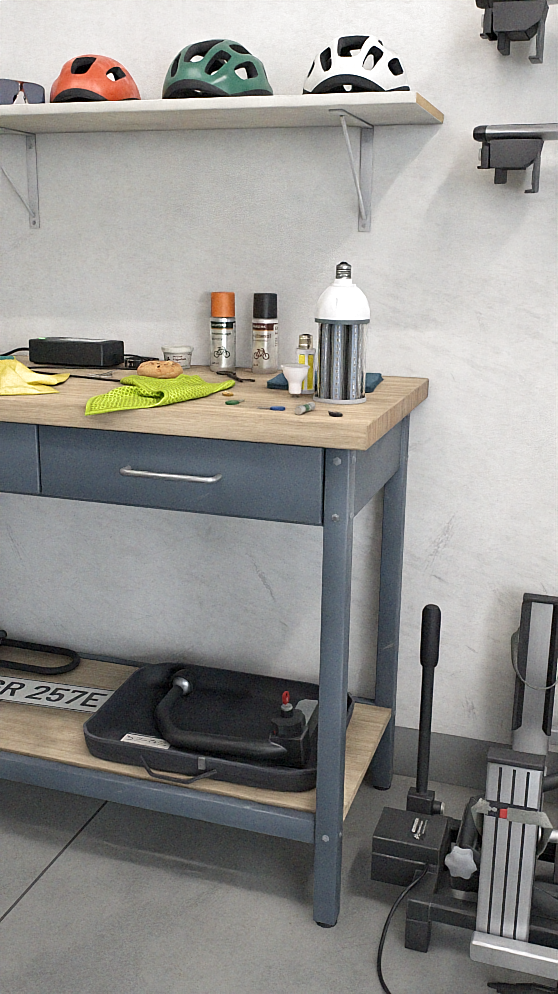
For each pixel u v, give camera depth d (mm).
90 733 1879
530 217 1808
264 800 1705
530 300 1842
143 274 2082
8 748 1864
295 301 1989
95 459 1596
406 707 2119
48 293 2165
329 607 1534
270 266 1988
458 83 1795
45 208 2119
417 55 1806
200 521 2175
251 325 2031
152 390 1625
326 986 1545
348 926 1682
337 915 1687
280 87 1899
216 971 1574
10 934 1651
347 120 1752
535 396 1880
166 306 2082
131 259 2082
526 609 1866
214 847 1895
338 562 1512
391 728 2060
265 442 1479
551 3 1633
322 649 1555
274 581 2150
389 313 1933
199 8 1914
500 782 1296
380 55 1634
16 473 1652
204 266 2034
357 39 1671
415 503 2006
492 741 2073
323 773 1607
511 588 1983
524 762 1276
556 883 1596
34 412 1595
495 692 2045
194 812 1718
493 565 1984
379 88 1613
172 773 1785
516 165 1664
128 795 1756
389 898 1755
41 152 2092
